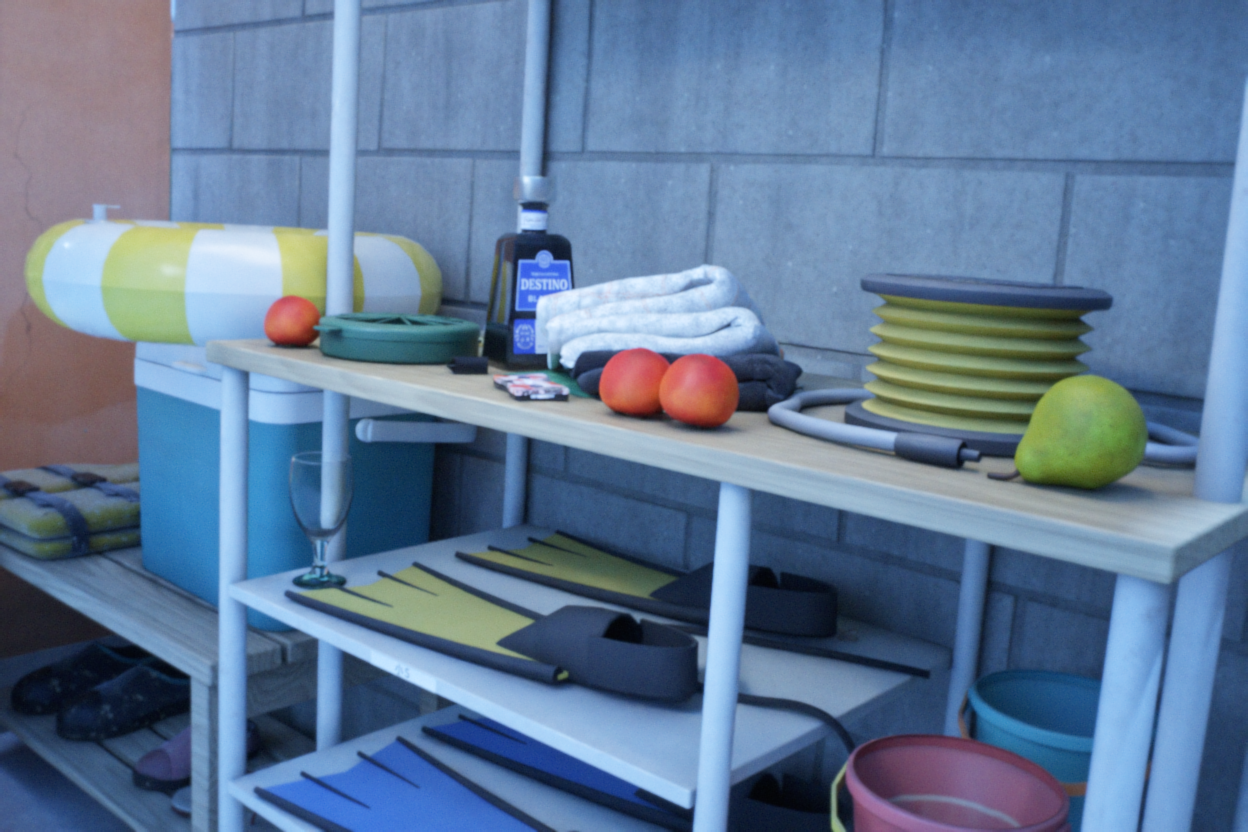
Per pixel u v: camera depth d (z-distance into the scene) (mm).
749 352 986
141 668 1844
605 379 888
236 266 1261
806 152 1249
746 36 1286
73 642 2097
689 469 808
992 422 839
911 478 732
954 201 1144
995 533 668
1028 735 930
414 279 1408
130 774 1672
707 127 1329
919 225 1170
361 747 1371
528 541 1470
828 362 1251
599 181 1440
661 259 1386
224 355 1186
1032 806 855
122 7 1994
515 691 1003
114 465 1959
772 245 1284
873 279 875
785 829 1152
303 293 1288
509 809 1224
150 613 1446
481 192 1577
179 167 2080
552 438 892
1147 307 1033
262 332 1289
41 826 1730
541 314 1056
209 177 2017
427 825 1185
